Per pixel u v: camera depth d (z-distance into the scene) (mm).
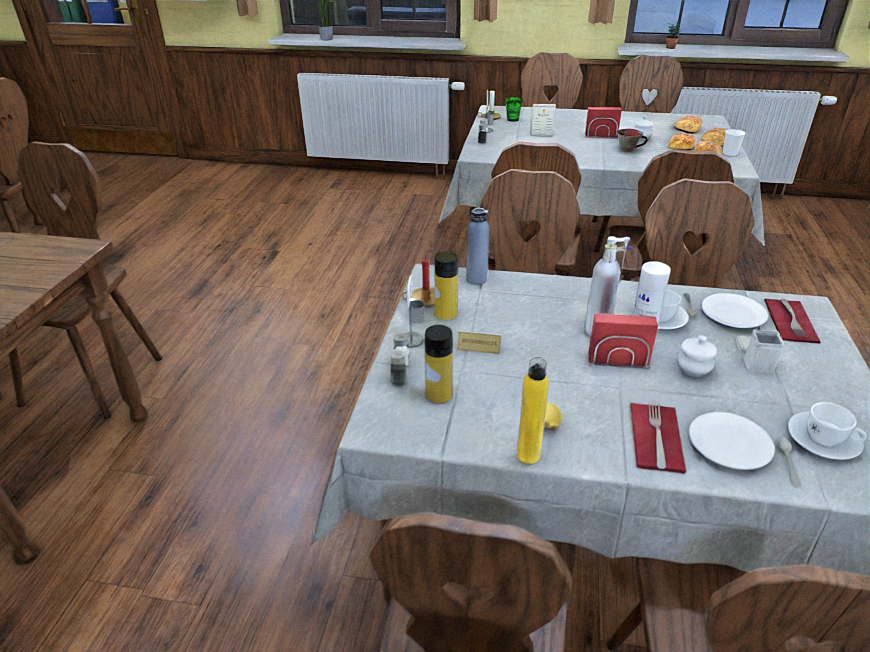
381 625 1871
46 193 2504
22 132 3369
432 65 4215
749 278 3420
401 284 3405
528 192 2172
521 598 1087
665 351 1676
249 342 3000
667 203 2112
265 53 4352
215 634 1854
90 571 2025
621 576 1993
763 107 3905
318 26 4135
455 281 1741
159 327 3106
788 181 4122
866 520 1259
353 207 4187
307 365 2856
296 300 3289
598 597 1936
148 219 4072
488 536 981
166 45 4470
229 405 2648
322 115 4415
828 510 1263
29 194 2522
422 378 1597
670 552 1387
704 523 1331
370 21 4219
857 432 1404
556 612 1096
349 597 1944
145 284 3431
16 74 4771
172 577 2005
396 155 4483
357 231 3909
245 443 2471
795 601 954
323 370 2827
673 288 1925
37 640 1845
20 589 1977
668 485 1314
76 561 2055
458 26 4142
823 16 3777
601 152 2846
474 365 1637
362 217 4065
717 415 1454
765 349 1564
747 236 2108
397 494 1453
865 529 1270
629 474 1338
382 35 4255
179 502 2243
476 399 1532
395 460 1398
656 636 1359
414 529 1008
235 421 2570
